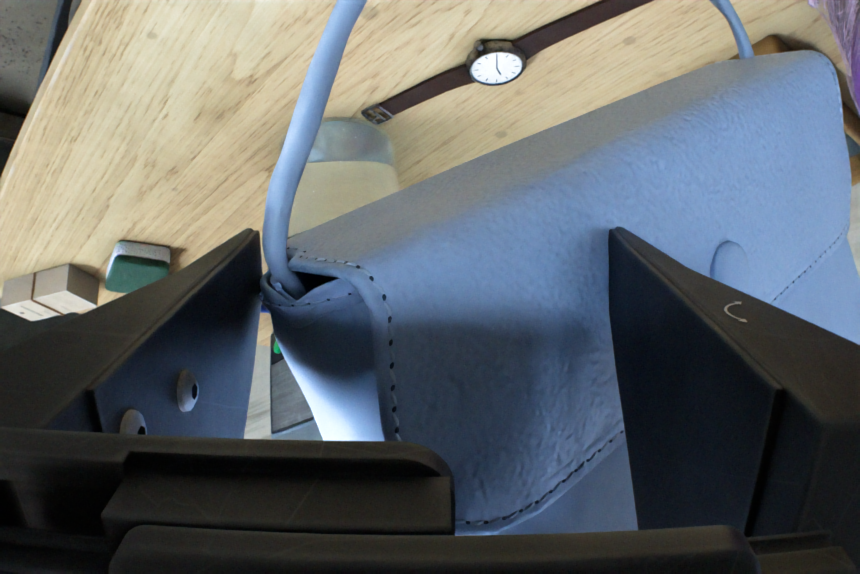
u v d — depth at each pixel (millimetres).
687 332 100
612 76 450
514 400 128
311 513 58
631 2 382
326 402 134
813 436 68
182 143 485
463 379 123
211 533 53
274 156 512
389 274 117
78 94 422
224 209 576
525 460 131
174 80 422
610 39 416
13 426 67
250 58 411
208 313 112
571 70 443
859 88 328
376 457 63
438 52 421
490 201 133
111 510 57
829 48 422
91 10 357
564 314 134
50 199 534
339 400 130
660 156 151
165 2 360
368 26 395
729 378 86
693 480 97
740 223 166
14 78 1601
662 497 109
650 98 191
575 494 143
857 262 591
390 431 119
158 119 457
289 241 147
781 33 409
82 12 368
